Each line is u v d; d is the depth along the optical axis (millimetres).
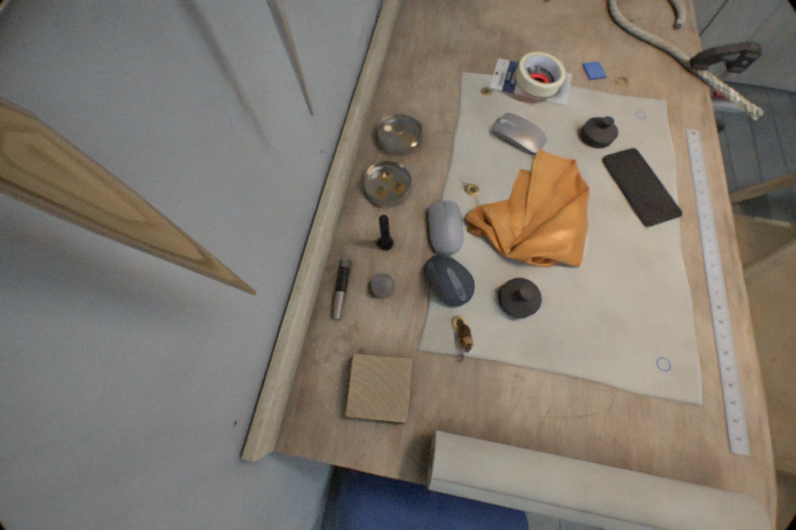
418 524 936
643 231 591
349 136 587
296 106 406
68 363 184
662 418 486
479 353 521
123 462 235
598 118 648
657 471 463
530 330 533
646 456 469
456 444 428
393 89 717
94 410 205
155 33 201
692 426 482
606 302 547
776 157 1663
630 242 584
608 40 762
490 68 735
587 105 694
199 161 258
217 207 290
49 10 147
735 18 1552
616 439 477
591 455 471
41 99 151
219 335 328
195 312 286
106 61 176
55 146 99
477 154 653
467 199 618
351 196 625
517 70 673
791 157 1663
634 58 741
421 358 521
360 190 629
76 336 186
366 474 1027
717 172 633
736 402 491
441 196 620
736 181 1617
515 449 436
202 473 340
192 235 265
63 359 181
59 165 100
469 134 670
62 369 182
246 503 466
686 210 606
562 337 528
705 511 390
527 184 622
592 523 398
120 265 206
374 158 654
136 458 247
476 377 510
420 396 502
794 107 1777
